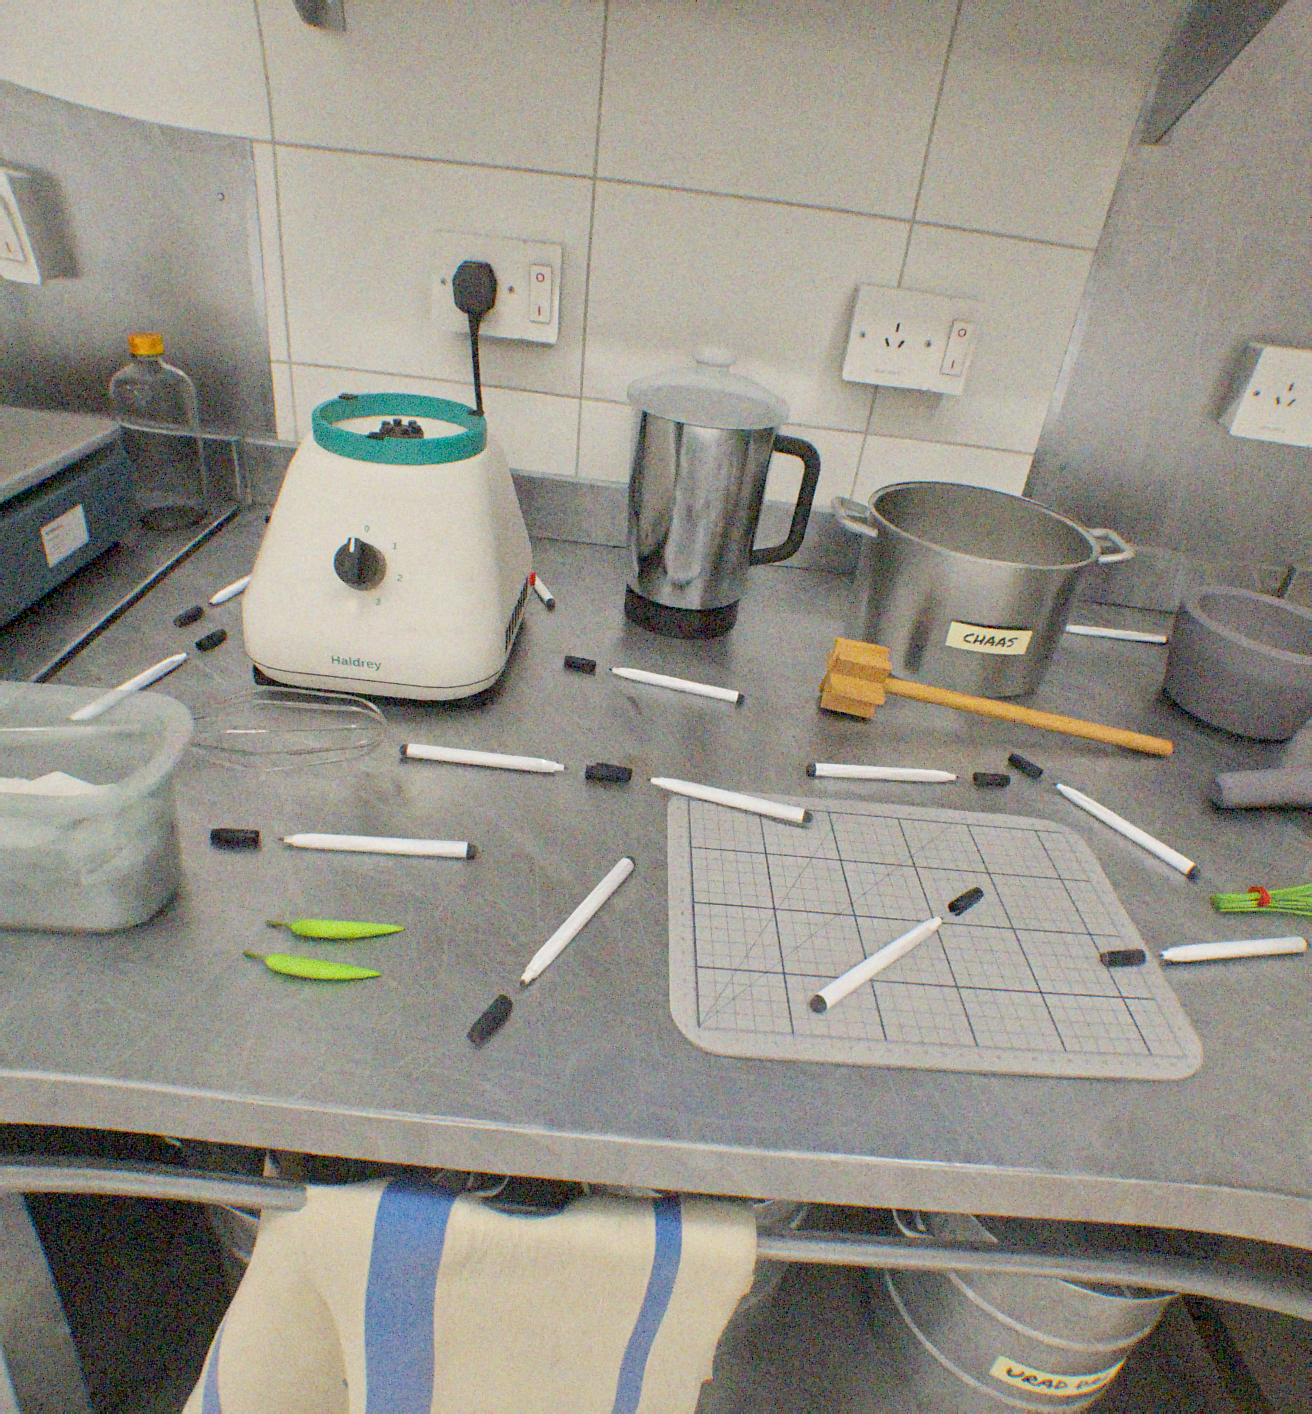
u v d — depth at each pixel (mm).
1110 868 638
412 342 927
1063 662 902
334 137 832
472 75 804
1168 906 610
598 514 999
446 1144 433
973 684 810
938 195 845
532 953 513
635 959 518
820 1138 438
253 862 548
